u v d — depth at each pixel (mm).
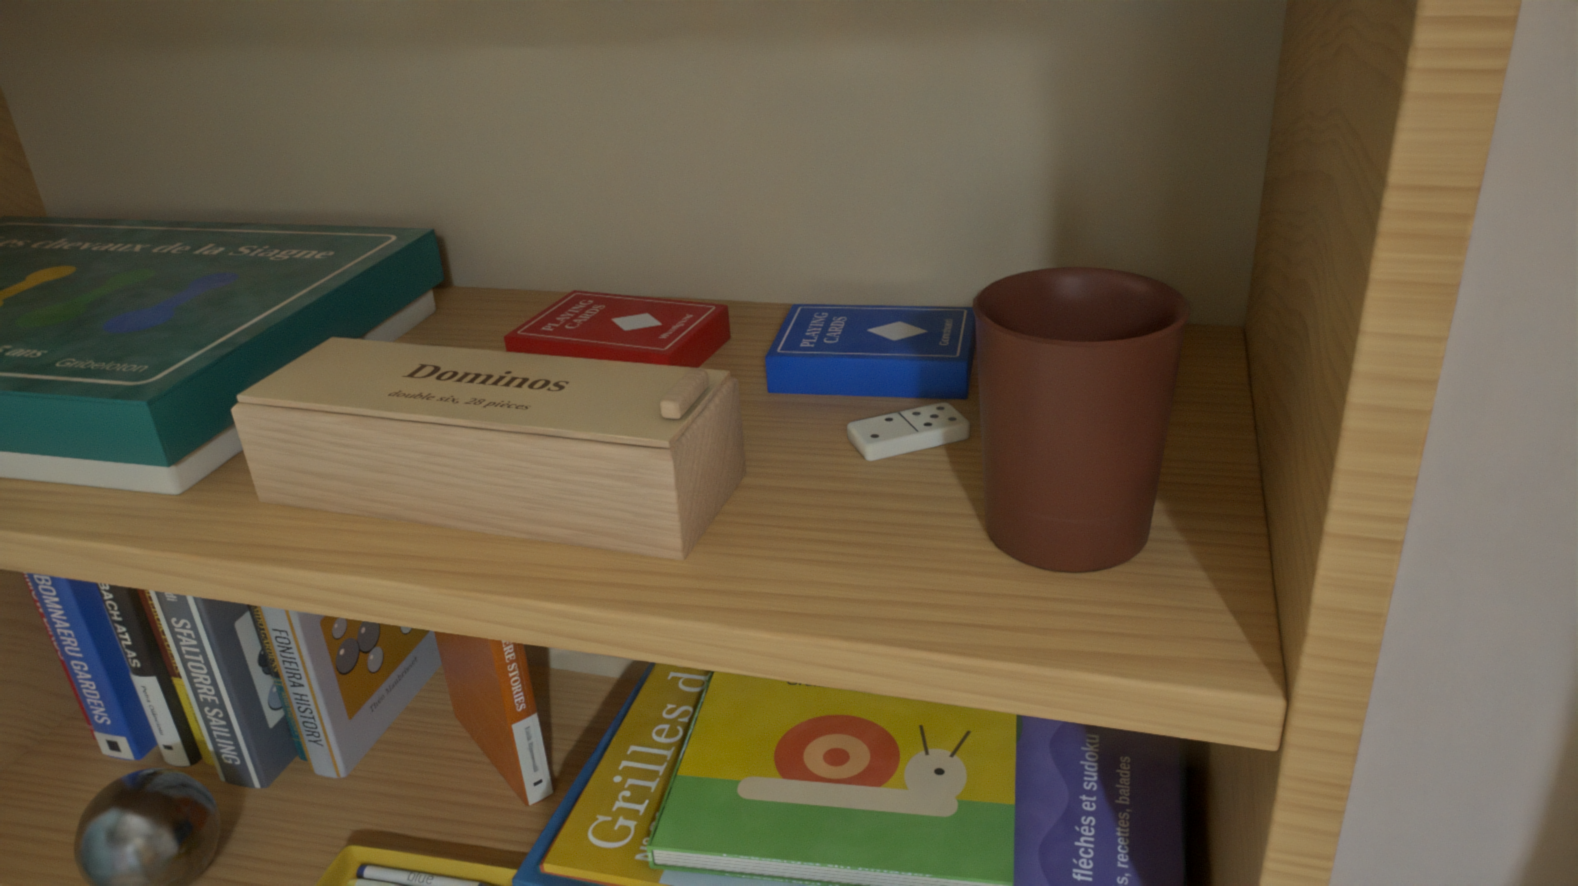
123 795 642
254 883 676
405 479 453
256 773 738
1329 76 369
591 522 433
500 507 444
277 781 749
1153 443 387
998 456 400
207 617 683
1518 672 654
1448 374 590
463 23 628
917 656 374
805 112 598
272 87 679
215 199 728
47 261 639
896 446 485
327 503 473
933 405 508
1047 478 388
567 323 589
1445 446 607
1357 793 720
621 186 646
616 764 594
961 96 572
